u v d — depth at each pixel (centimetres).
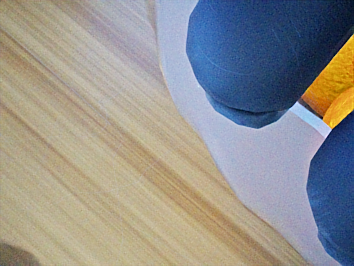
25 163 26.8
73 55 31.5
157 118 31.0
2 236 24.4
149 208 27.6
